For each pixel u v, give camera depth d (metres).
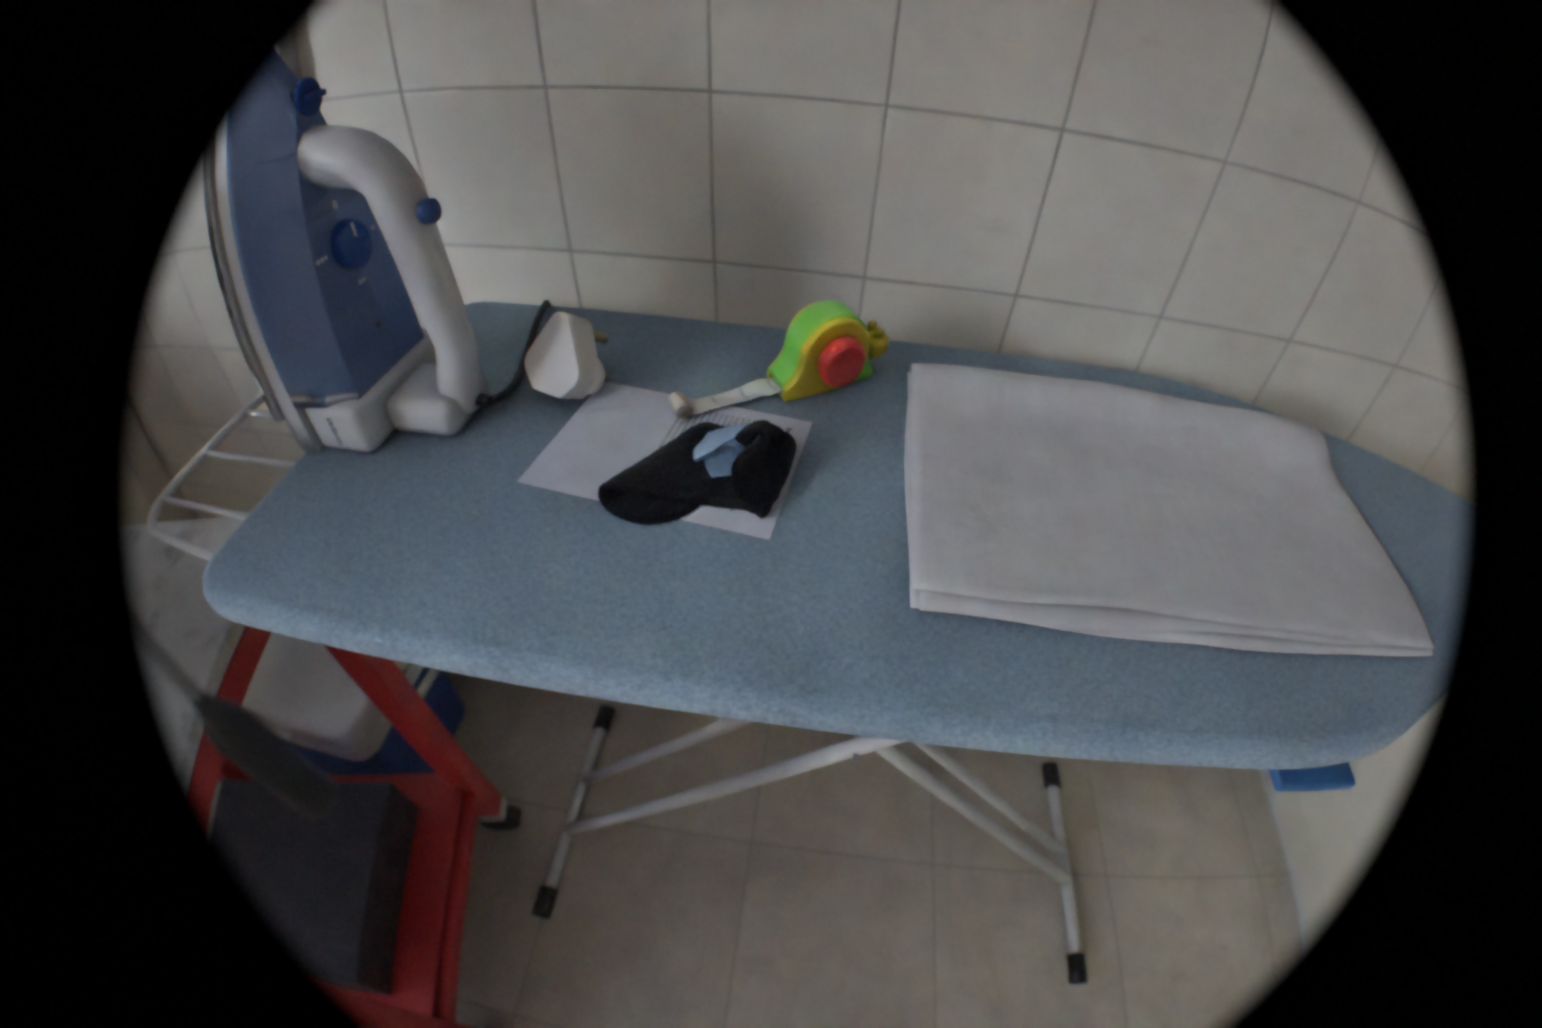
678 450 0.406
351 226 0.341
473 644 0.304
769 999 0.852
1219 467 0.442
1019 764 1.152
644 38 0.457
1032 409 0.470
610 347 0.521
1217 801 1.098
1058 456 0.436
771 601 0.335
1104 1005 0.845
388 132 0.520
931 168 0.505
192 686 0.087
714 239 0.571
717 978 0.869
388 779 0.856
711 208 0.551
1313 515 0.407
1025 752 0.299
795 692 0.297
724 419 0.454
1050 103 0.457
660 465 0.394
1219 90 0.427
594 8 0.443
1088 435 0.459
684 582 0.341
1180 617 0.334
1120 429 0.465
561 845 0.973
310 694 0.847
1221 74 0.418
